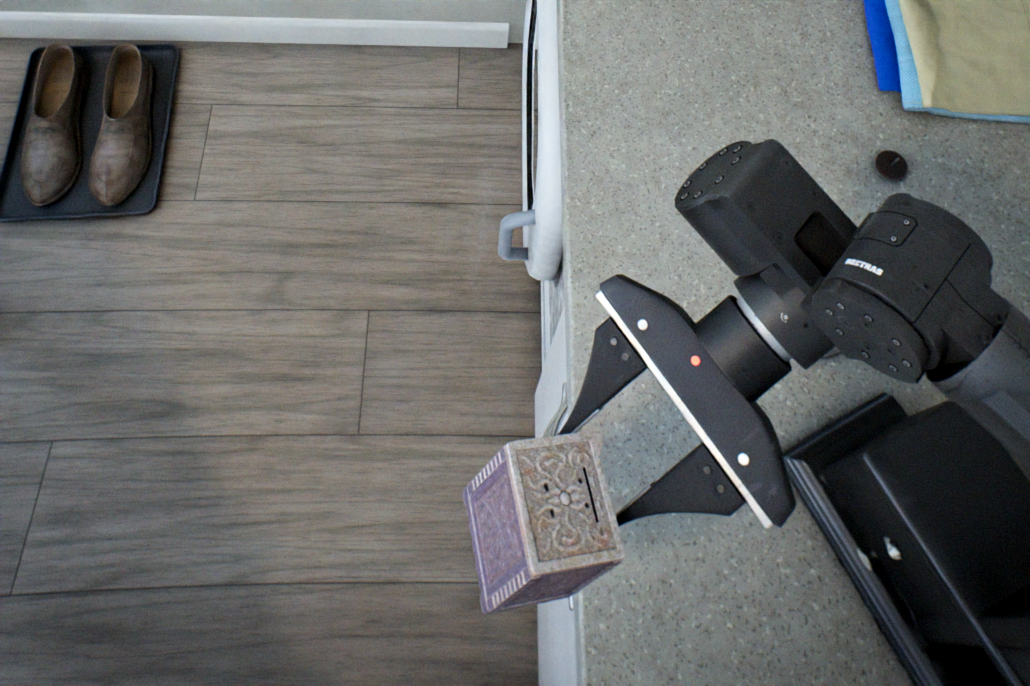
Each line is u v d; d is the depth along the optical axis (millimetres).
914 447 702
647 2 1016
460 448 1640
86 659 1502
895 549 717
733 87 968
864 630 751
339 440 1642
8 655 1505
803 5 1019
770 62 984
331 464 1624
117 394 1672
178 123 1918
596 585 756
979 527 681
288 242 1804
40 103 1899
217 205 1837
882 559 749
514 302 1759
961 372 484
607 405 817
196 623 1521
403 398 1675
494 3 1894
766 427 567
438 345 1719
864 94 969
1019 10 993
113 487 1606
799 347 562
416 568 1557
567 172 918
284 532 1577
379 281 1772
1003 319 485
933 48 960
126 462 1623
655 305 600
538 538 550
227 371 1692
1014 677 643
